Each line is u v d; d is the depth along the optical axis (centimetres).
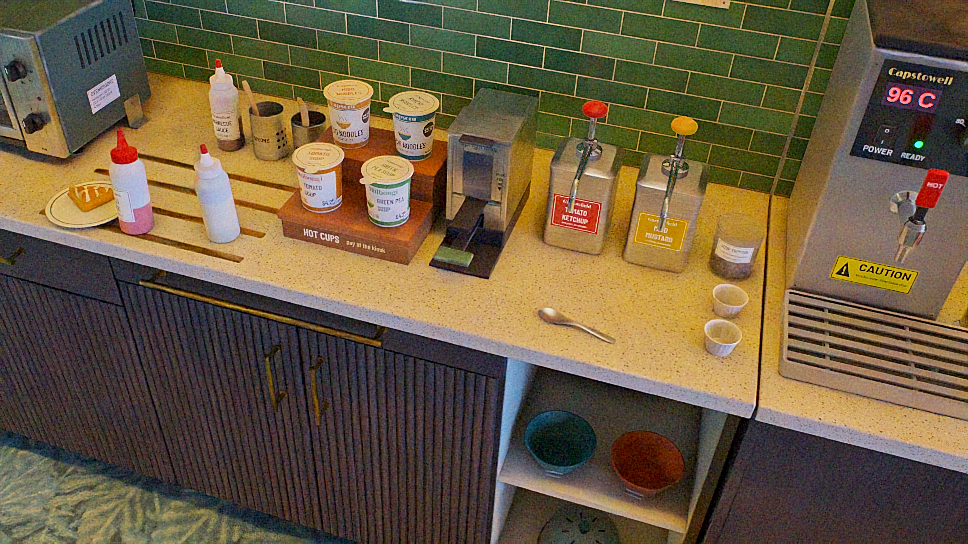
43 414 205.0
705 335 134.4
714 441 146.5
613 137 177.2
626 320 140.1
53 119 161.1
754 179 173.0
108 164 171.1
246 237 153.5
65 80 161.6
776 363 133.5
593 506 165.0
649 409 184.5
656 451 171.5
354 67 186.6
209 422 183.6
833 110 138.0
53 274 168.6
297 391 166.8
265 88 197.6
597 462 172.1
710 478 148.2
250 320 158.2
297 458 181.5
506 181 144.3
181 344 170.1
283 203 162.8
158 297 162.6
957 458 120.4
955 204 126.3
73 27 160.5
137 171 145.8
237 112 173.0
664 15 158.5
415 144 152.0
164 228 154.6
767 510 145.6
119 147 143.8
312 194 147.9
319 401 166.6
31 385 198.1
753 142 168.2
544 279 147.8
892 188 127.9
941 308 137.9
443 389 153.1
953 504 131.7
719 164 173.4
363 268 147.9
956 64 114.5
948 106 117.8
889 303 140.0
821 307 140.3
